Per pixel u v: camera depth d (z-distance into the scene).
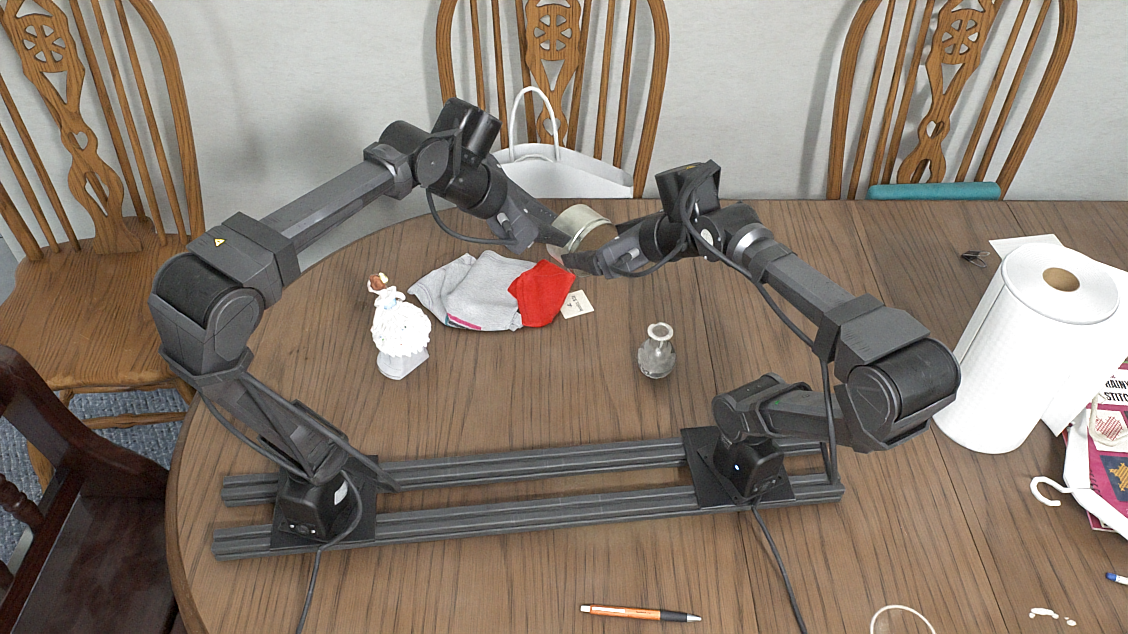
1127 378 1.286
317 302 1.392
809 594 1.069
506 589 1.064
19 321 1.763
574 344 1.343
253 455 1.189
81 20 1.636
